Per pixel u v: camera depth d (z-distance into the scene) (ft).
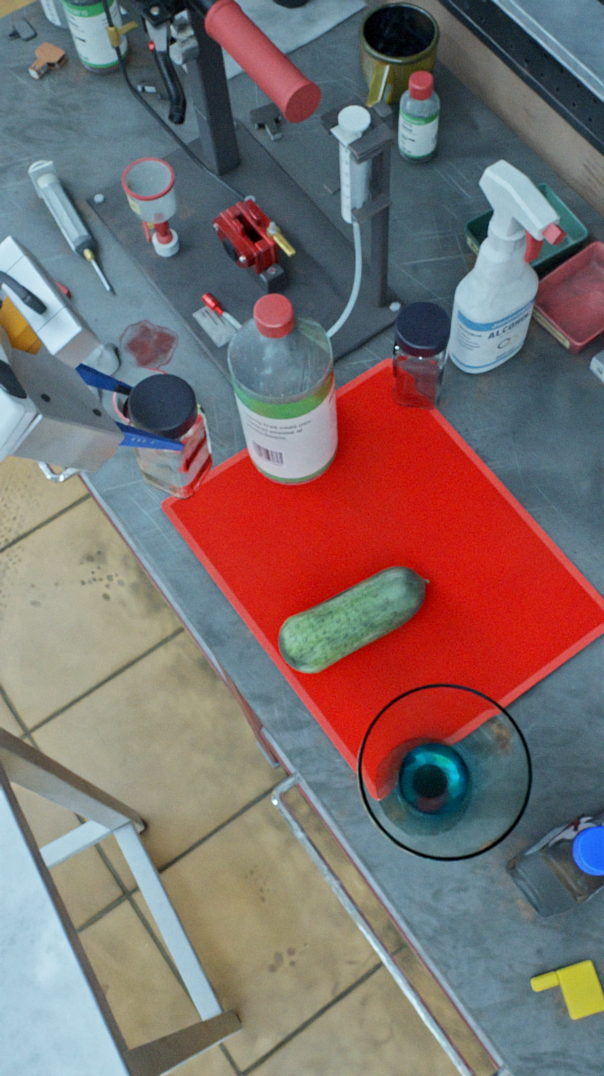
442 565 3.161
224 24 2.690
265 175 3.724
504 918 2.788
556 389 3.412
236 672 3.051
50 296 2.004
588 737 2.974
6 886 3.057
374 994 5.421
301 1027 5.369
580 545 3.201
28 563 6.352
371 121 2.702
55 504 6.503
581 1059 2.658
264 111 3.827
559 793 2.914
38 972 2.967
